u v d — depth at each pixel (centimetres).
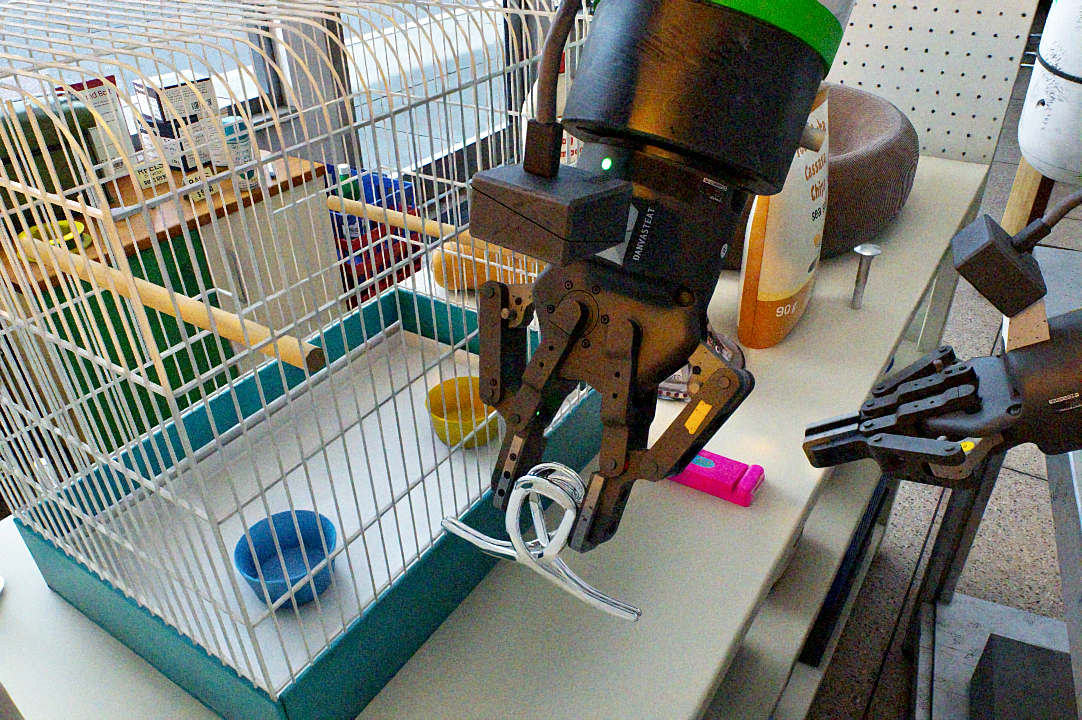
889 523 155.2
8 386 173.3
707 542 52.2
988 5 100.3
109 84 24.4
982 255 41.6
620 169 32.1
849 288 80.5
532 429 37.7
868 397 66.2
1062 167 73.6
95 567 43.2
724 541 52.3
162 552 51.8
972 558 147.2
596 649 45.6
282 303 192.3
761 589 49.0
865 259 74.0
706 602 48.2
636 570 50.4
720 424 34.4
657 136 30.3
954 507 111.6
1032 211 209.0
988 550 148.7
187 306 36.2
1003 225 216.2
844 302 78.2
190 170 187.9
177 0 36.1
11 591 50.5
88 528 40.2
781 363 69.6
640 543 52.3
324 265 200.3
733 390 32.2
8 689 44.6
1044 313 42.6
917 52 107.0
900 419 48.0
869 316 75.8
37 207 159.8
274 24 30.3
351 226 224.9
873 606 138.8
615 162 32.2
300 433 61.9
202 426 56.8
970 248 42.3
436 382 67.2
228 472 30.4
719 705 74.4
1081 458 62.3
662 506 55.2
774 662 78.0
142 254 158.4
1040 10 573.0
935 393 49.0
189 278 168.9
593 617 47.5
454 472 57.6
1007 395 45.1
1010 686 97.2
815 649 116.1
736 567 50.4
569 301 35.2
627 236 31.7
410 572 43.0
